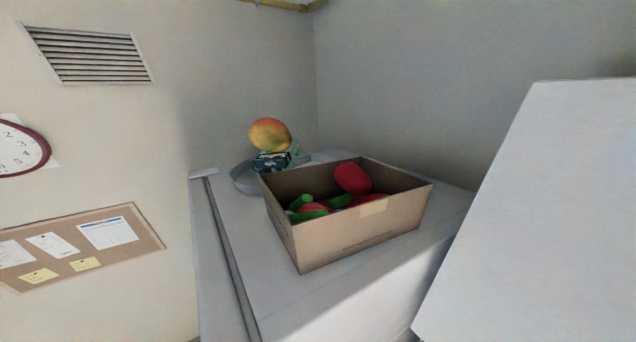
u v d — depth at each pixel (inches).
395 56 25.12
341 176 16.78
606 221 7.22
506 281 10.81
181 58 29.08
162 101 30.22
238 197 21.89
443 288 14.66
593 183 7.17
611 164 6.72
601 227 7.37
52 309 35.76
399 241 14.79
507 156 8.95
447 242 15.48
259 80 35.59
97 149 29.03
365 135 34.36
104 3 23.50
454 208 18.65
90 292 37.71
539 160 8.14
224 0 28.55
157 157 33.19
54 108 25.24
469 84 19.78
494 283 11.39
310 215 13.38
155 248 39.51
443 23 19.85
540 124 7.77
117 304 41.52
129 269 39.43
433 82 22.47
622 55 12.67
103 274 37.40
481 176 21.66
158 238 38.94
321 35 35.02
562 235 8.33
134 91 28.19
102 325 41.99
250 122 38.15
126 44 25.77
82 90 25.73
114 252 36.04
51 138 26.28
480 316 12.88
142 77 27.84
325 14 32.56
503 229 10.08
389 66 26.27
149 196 35.26
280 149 22.00
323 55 36.37
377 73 28.16
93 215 31.93
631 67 12.56
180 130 33.07
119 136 29.59
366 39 27.77
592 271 7.95
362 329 14.68
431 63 21.98
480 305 12.61
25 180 26.84
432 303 16.15
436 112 23.30
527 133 8.16
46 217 29.64
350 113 35.63
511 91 17.46
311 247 11.31
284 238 13.32
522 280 10.14
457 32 19.18
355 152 38.18
